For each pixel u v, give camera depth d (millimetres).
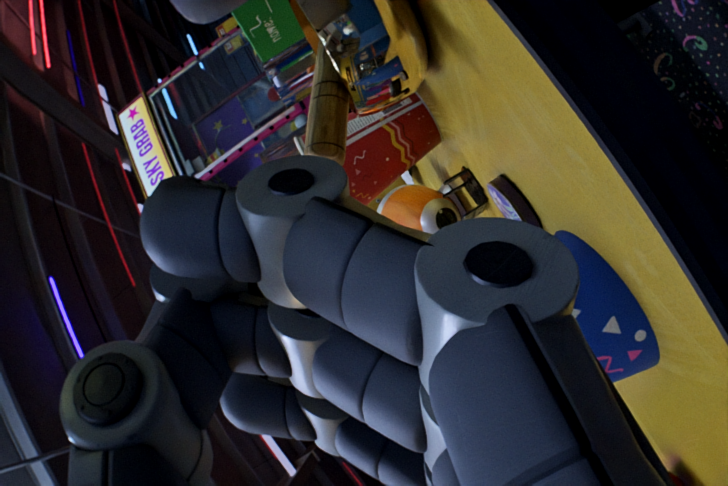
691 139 188
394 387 89
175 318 91
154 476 63
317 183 85
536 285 67
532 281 68
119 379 72
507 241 74
